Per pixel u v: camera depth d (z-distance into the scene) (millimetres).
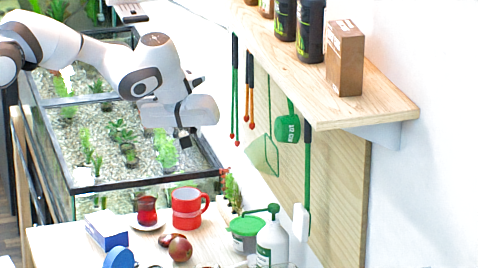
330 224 2763
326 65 2351
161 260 3202
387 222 2472
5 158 5014
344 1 2554
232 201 3344
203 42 3754
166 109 3082
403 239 2402
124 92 2943
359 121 2219
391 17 2326
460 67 2069
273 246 3008
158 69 2956
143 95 2960
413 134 2293
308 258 3003
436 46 2150
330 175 2722
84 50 2960
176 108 3071
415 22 2223
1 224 5184
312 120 2215
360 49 2255
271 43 2537
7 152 4935
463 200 2121
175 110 3069
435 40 2151
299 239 2792
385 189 2461
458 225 2152
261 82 3151
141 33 4668
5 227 5162
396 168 2392
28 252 4693
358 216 2583
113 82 2959
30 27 2733
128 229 3347
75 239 3298
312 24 2397
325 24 2413
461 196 2126
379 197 2498
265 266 3038
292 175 2992
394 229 2441
